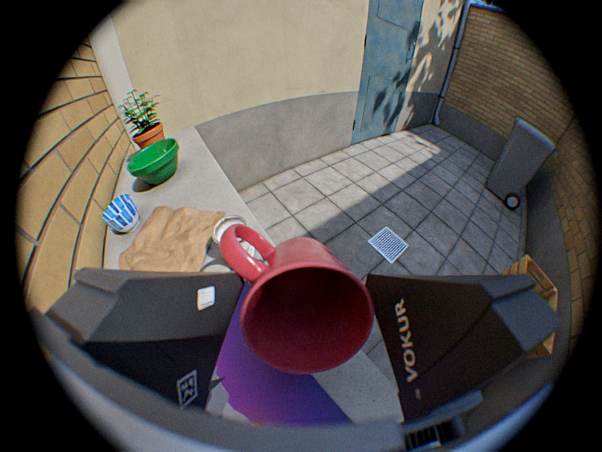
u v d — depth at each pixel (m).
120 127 0.524
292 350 0.121
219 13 0.470
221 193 0.351
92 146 0.292
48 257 0.106
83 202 0.224
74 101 0.194
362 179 1.475
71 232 0.171
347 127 1.602
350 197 1.334
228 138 1.026
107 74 0.356
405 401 0.051
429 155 1.851
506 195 1.326
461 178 1.606
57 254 0.126
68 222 0.168
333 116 1.411
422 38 1.183
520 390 0.300
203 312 0.065
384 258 1.029
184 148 0.496
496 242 1.084
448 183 1.522
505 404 0.313
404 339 0.063
